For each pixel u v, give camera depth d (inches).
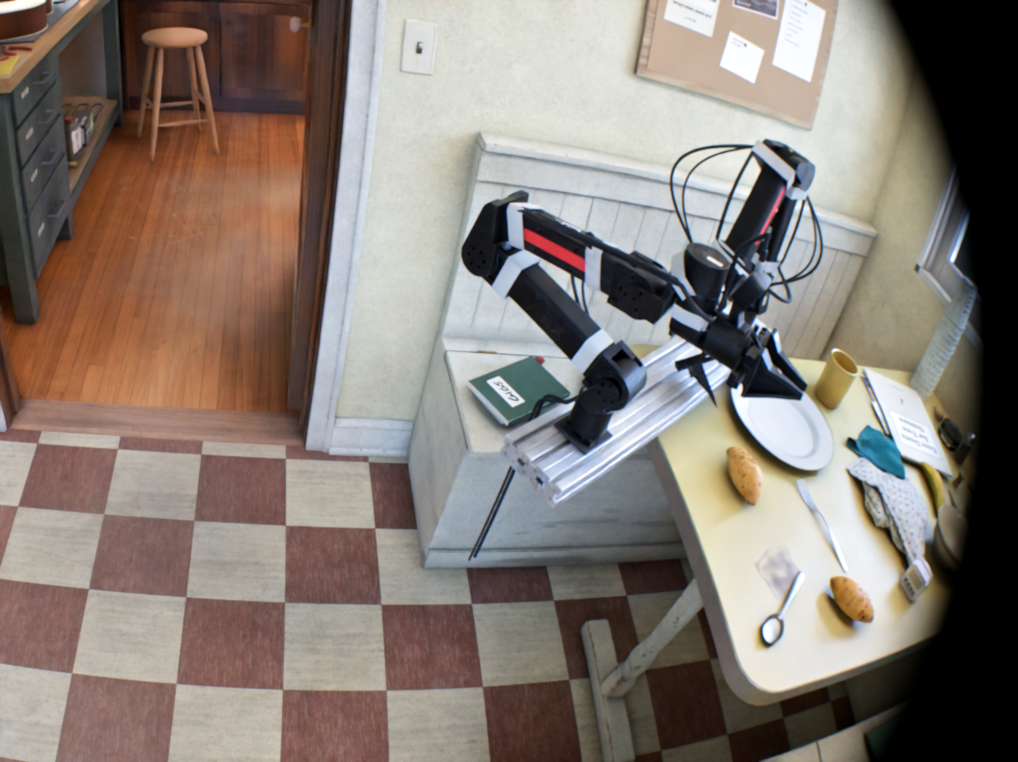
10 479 76.29
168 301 100.39
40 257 95.38
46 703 56.84
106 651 60.94
